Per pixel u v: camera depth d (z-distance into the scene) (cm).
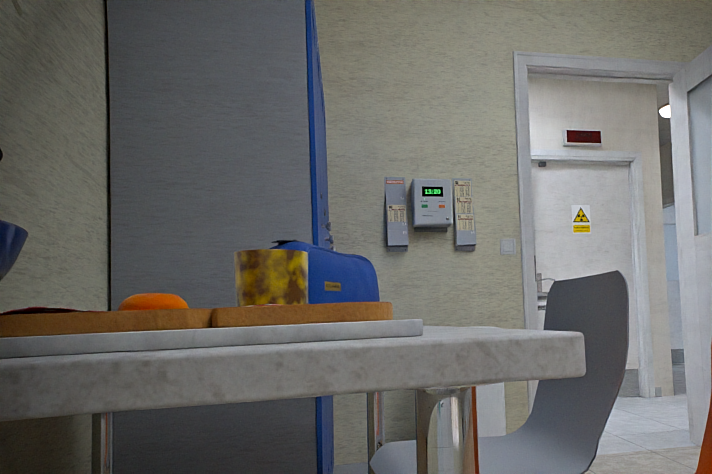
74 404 26.7
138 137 154.5
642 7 332.7
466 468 35.8
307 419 159.7
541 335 32.1
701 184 310.8
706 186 306.4
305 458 159.0
